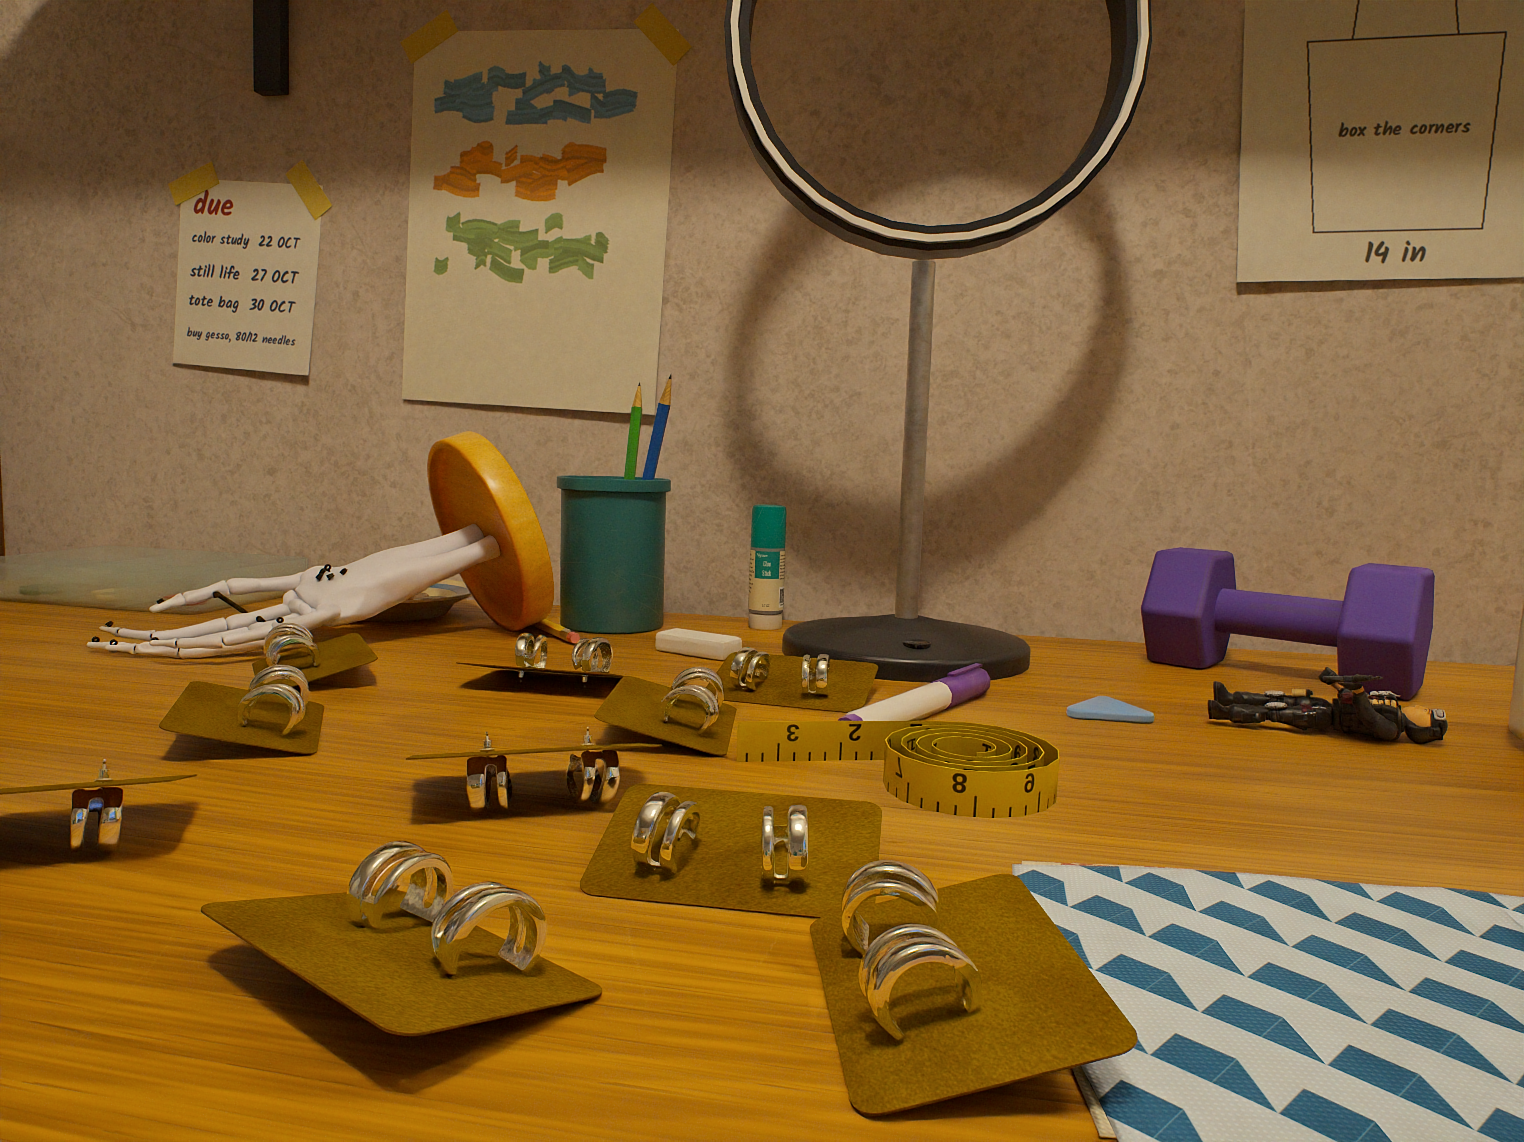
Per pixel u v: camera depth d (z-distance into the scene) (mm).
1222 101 675
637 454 718
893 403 736
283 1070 190
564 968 231
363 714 444
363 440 817
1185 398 699
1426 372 669
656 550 672
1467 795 382
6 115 847
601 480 645
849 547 754
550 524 795
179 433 848
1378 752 439
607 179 756
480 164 773
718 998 222
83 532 876
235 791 341
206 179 817
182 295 832
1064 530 724
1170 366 699
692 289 754
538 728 432
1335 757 429
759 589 696
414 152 782
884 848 312
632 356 764
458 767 376
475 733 421
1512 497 668
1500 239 650
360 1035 203
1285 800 370
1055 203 578
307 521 834
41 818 309
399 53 777
